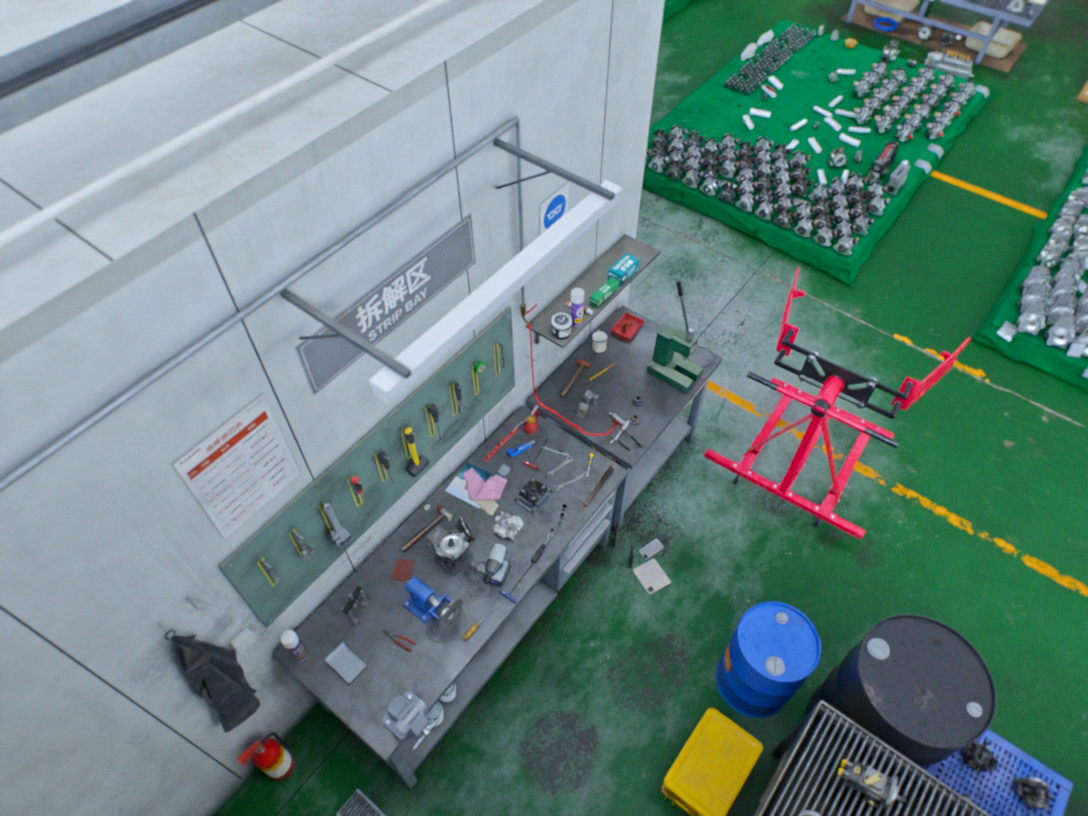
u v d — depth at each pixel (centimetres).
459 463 409.5
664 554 468.1
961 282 613.9
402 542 380.1
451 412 369.8
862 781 304.2
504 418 427.5
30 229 189.3
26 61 200.4
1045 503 489.9
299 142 221.8
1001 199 678.4
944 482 499.5
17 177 211.7
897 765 319.0
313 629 353.0
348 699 333.9
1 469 194.5
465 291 329.5
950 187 688.9
